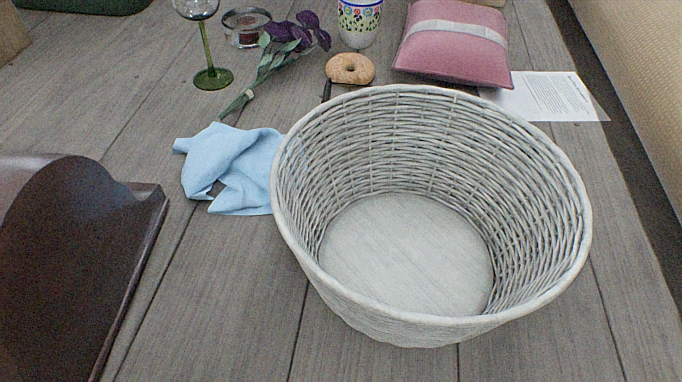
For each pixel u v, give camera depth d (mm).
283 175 418
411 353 437
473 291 480
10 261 292
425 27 725
